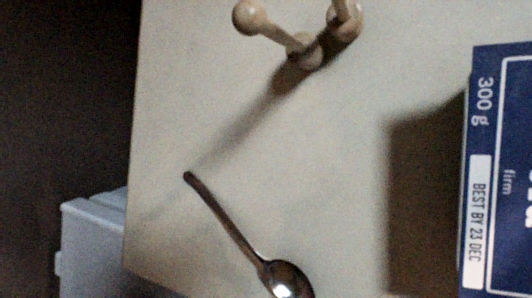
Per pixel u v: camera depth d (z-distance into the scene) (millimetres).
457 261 152
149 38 241
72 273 433
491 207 143
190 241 258
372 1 186
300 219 223
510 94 134
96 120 523
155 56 242
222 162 237
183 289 269
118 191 488
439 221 193
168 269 271
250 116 223
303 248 226
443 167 187
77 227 415
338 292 222
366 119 197
